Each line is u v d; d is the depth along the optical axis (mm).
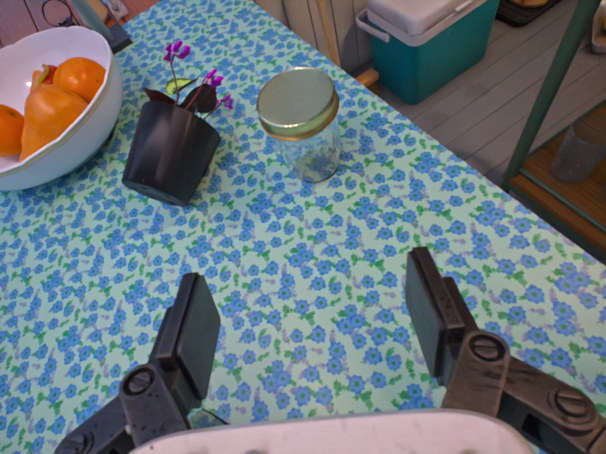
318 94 319
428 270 129
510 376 103
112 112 462
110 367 359
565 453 96
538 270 309
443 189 363
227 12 596
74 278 420
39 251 451
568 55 481
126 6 1011
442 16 1107
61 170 445
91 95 468
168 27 616
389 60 1299
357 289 337
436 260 332
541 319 292
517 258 317
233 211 411
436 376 127
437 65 1262
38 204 491
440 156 381
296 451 83
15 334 403
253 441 86
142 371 116
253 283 364
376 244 353
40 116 408
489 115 1270
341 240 363
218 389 325
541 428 99
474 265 323
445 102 1339
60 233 457
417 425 84
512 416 104
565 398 96
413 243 345
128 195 460
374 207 372
